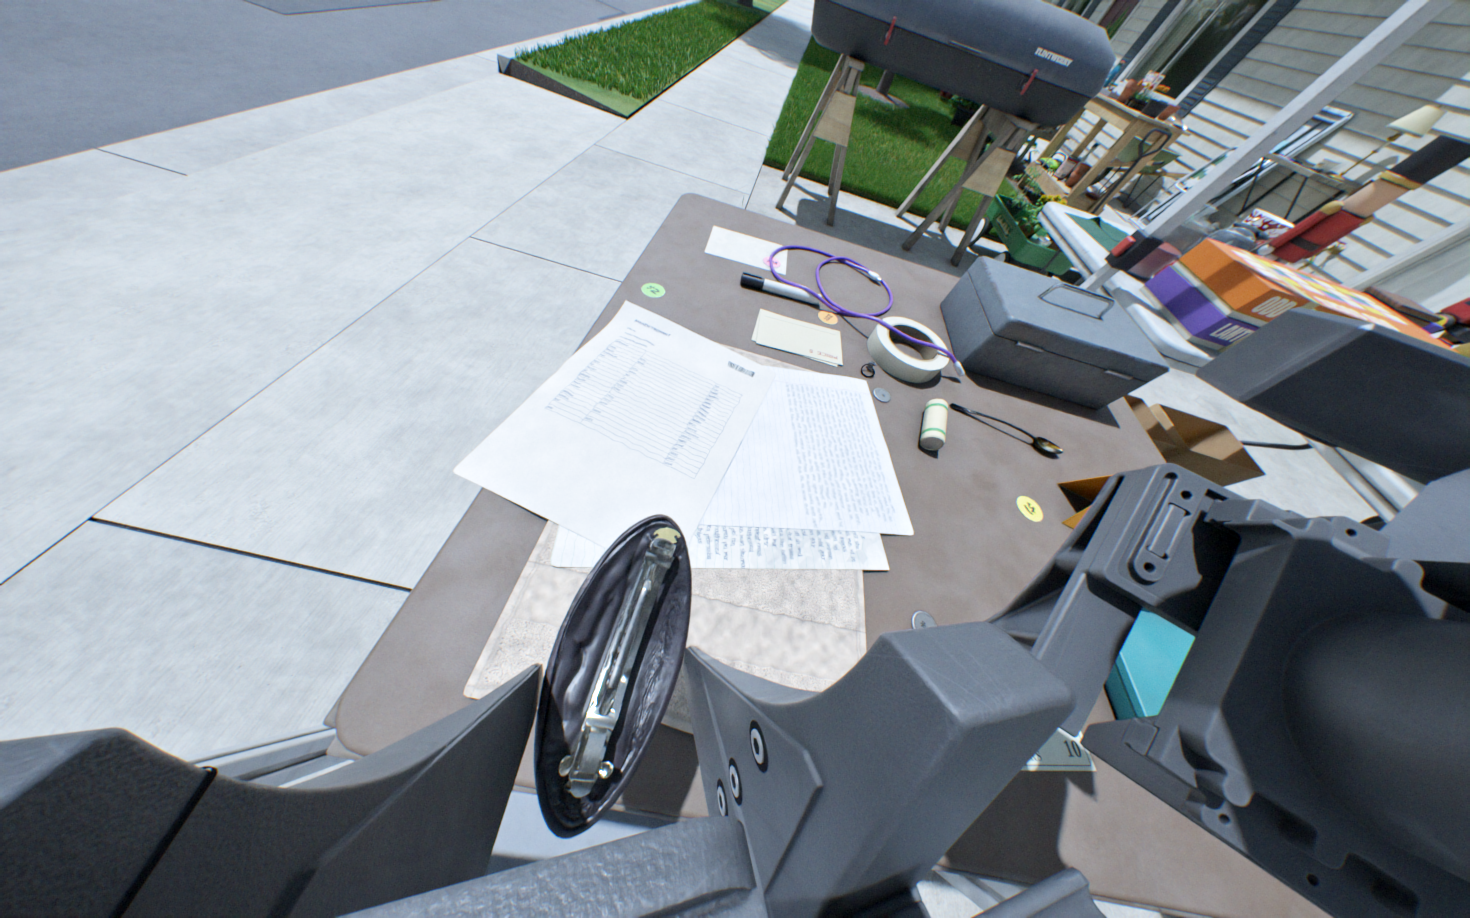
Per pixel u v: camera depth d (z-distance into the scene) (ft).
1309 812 0.259
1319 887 0.262
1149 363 1.411
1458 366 0.263
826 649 0.823
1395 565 0.284
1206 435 5.175
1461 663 0.218
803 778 0.164
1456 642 0.228
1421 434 0.287
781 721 0.192
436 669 0.673
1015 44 5.291
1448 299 7.941
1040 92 5.653
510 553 0.808
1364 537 0.305
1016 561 1.089
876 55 5.665
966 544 1.084
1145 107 8.980
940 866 0.684
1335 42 10.491
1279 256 2.378
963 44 5.363
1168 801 0.429
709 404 1.150
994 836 0.710
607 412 1.048
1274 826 0.272
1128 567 0.359
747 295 1.572
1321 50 10.726
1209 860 0.765
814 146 10.131
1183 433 5.272
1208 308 2.060
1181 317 2.177
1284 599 0.288
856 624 0.869
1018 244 7.103
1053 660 0.362
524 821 1.591
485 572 0.777
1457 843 0.209
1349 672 0.250
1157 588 0.352
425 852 0.170
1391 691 0.232
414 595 0.728
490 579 0.772
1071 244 2.915
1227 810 0.277
